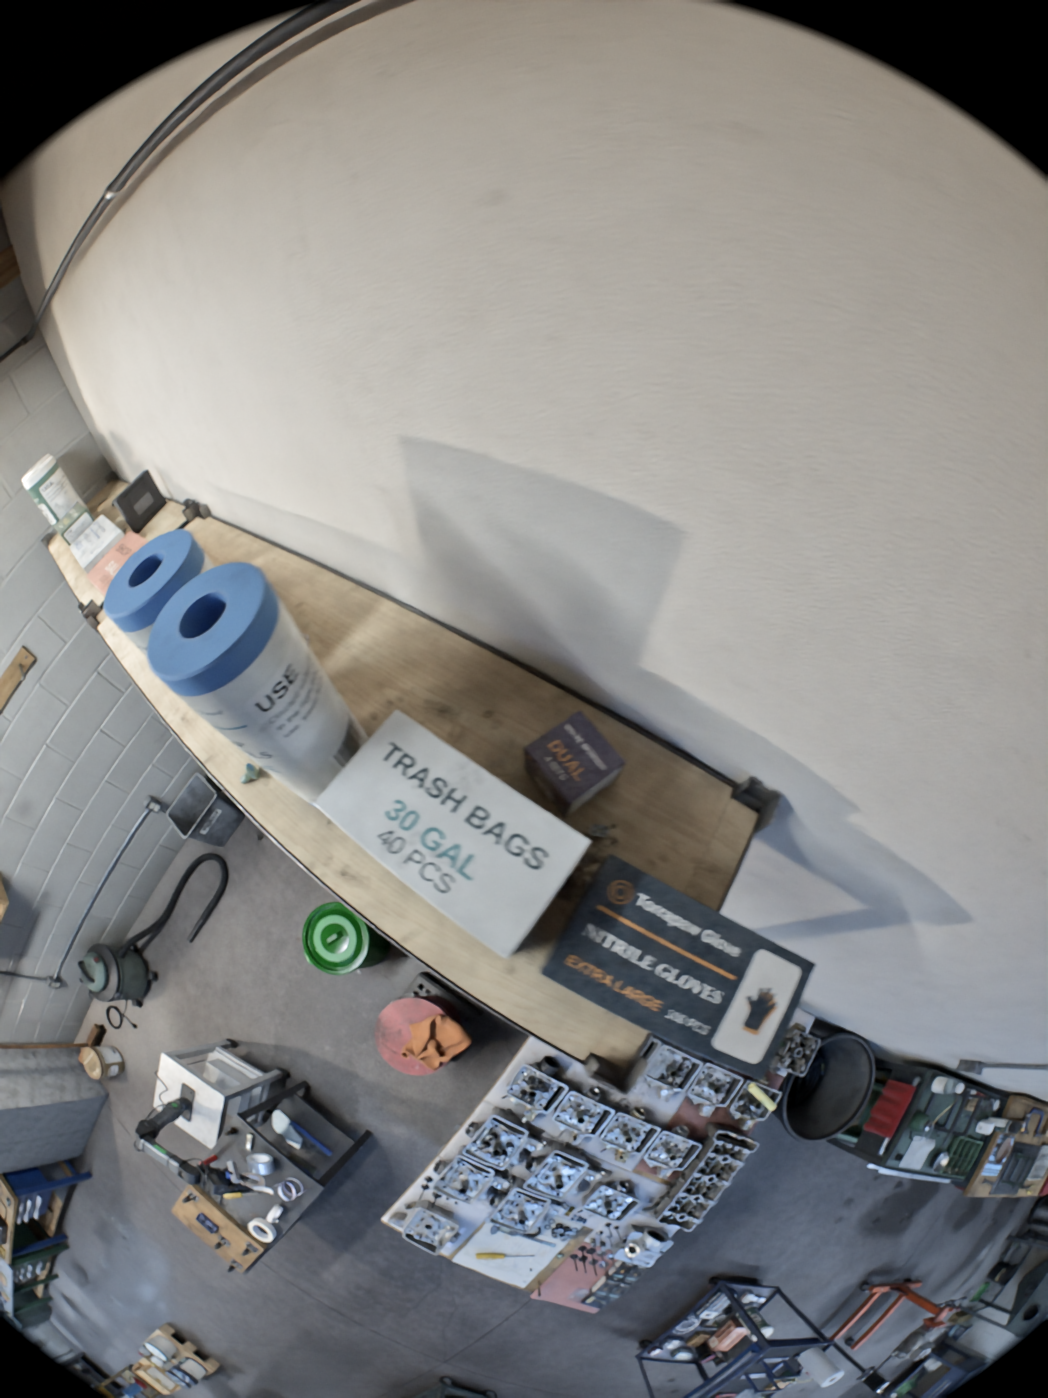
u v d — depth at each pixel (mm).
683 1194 889
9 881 1068
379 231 161
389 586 606
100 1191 1000
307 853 460
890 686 269
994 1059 649
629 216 115
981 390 87
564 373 229
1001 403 83
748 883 718
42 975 1294
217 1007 1827
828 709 331
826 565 238
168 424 522
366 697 543
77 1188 922
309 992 1914
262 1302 871
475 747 515
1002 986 410
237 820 2241
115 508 840
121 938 1890
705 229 105
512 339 221
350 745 419
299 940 2027
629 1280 753
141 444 651
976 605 175
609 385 222
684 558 309
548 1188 939
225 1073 1434
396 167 107
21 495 652
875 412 141
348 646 577
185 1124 1083
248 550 680
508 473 331
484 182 114
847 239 70
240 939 2005
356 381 308
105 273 187
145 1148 711
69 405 626
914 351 99
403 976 1977
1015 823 246
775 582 275
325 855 459
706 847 465
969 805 280
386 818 361
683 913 369
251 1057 1728
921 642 225
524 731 523
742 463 220
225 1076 1423
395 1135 1611
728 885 456
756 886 708
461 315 216
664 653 409
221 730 295
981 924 365
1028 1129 601
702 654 379
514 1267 828
